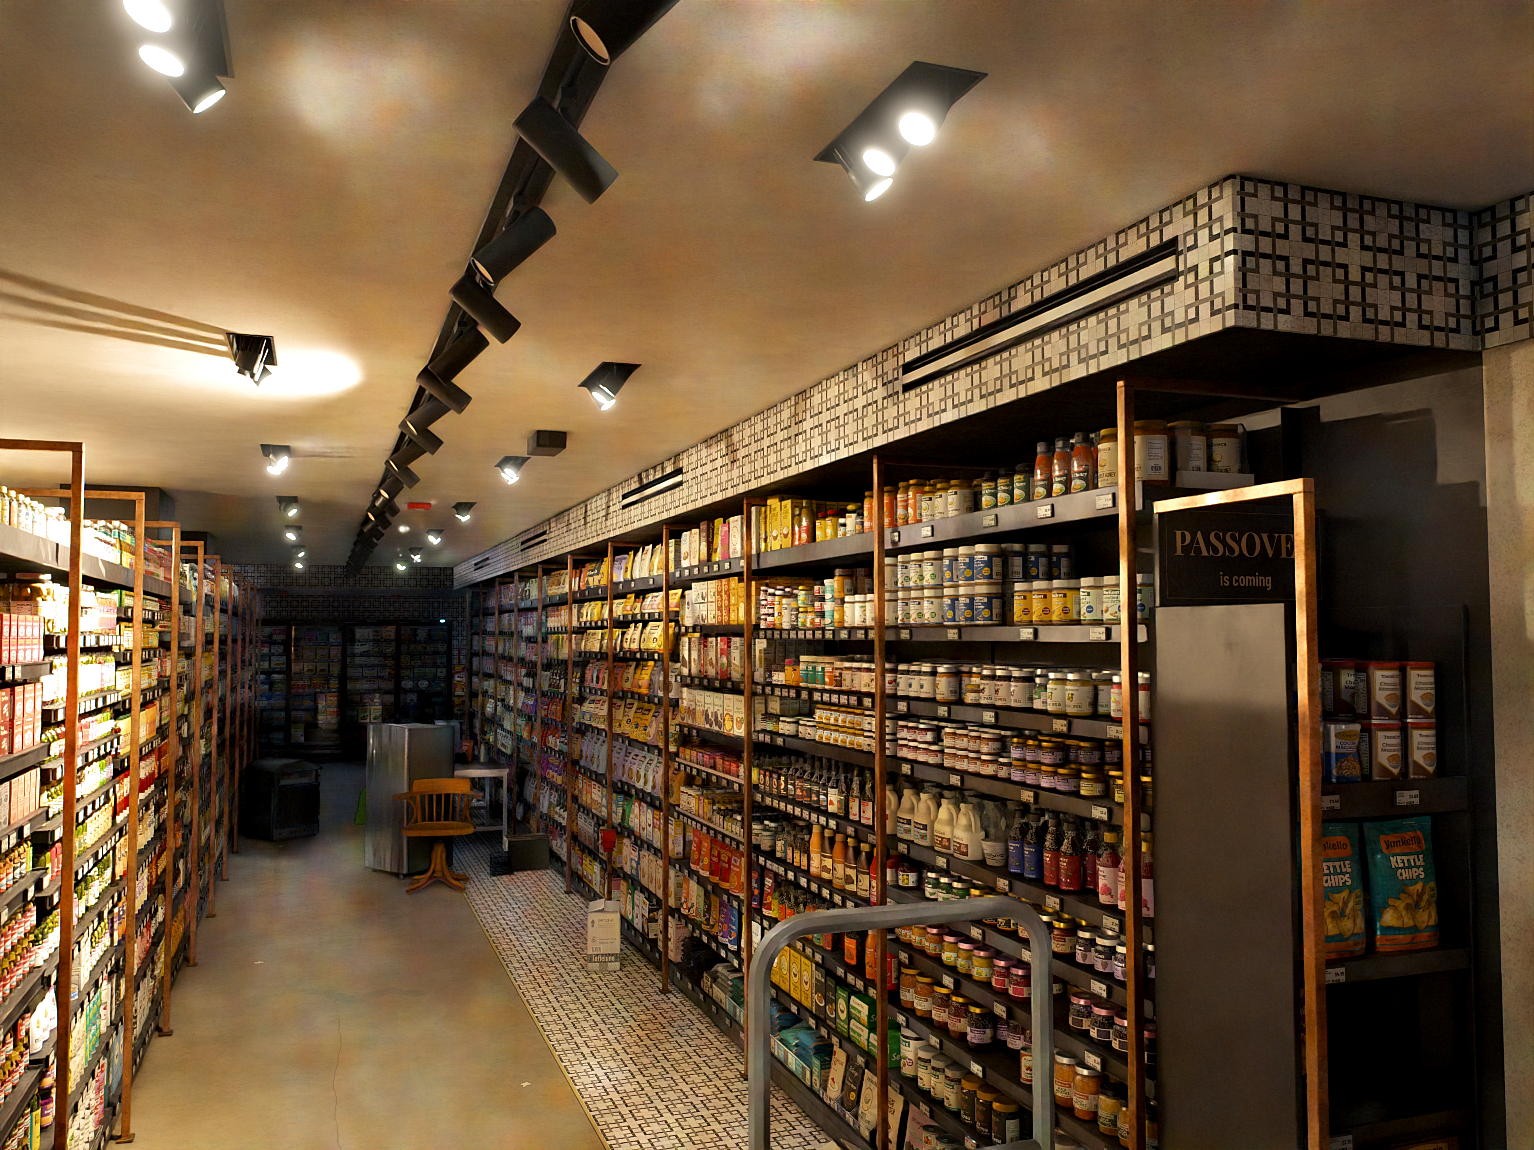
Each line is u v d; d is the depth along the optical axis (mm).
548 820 9980
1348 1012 2821
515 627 11530
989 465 4213
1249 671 2486
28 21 1752
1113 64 1890
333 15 1737
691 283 3062
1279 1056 2393
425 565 15329
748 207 2519
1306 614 2341
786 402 4563
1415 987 2651
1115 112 2064
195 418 4951
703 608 6141
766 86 1964
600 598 9515
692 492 5698
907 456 4106
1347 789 2427
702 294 3161
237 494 7610
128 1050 4579
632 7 1460
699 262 2890
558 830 9833
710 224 2623
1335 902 2439
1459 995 2549
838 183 2386
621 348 3755
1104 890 2992
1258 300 2348
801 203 2496
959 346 3376
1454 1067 2557
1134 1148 2740
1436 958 2494
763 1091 1389
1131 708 2784
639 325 3477
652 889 6944
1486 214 2526
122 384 4280
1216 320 2373
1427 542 2663
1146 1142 2827
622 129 2130
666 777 6501
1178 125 2117
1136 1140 2736
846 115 2074
